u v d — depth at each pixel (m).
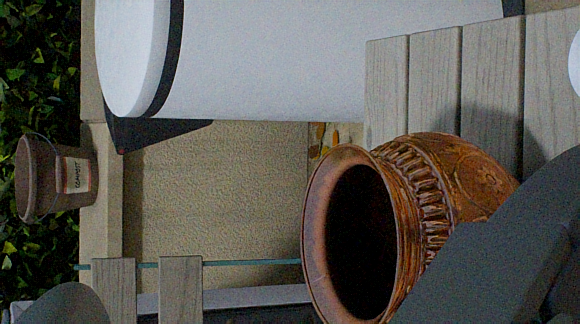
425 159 0.528
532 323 0.099
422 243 0.507
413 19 1.601
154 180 2.245
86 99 2.328
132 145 1.673
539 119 0.586
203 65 1.461
